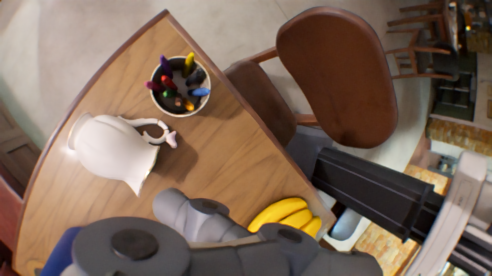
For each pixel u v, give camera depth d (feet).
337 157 3.099
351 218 3.856
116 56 0.609
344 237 4.006
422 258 1.101
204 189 0.991
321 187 3.367
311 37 1.071
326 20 0.892
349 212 3.703
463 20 4.555
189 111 0.692
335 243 7.099
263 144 1.079
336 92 1.409
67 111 0.563
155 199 0.236
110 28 2.023
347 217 3.722
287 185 1.265
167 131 0.785
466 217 0.829
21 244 0.475
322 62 1.235
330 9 0.826
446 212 1.001
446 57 2.975
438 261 0.954
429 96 8.708
